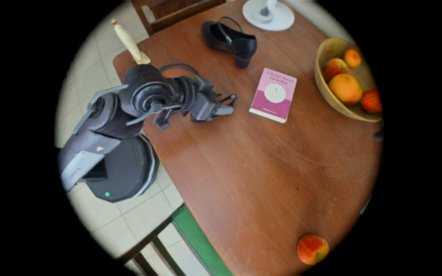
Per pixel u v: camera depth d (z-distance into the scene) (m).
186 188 0.373
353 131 0.404
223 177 0.379
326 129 0.407
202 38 0.491
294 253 0.328
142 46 0.489
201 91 0.297
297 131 0.406
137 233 1.001
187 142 0.402
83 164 0.225
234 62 0.464
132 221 1.023
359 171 0.375
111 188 0.839
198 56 0.472
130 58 0.477
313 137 0.402
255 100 0.406
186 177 0.380
